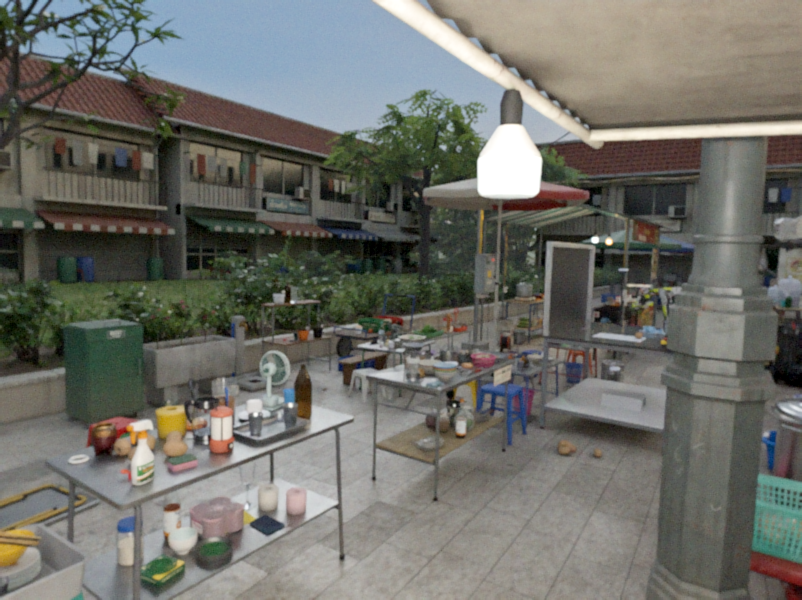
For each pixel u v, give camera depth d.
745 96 0.900
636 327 5.552
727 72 0.792
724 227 1.741
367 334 7.513
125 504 1.720
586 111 1.104
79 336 4.524
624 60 0.793
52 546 1.833
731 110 1.015
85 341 4.464
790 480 2.232
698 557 1.793
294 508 2.579
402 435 3.833
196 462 2.024
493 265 8.516
